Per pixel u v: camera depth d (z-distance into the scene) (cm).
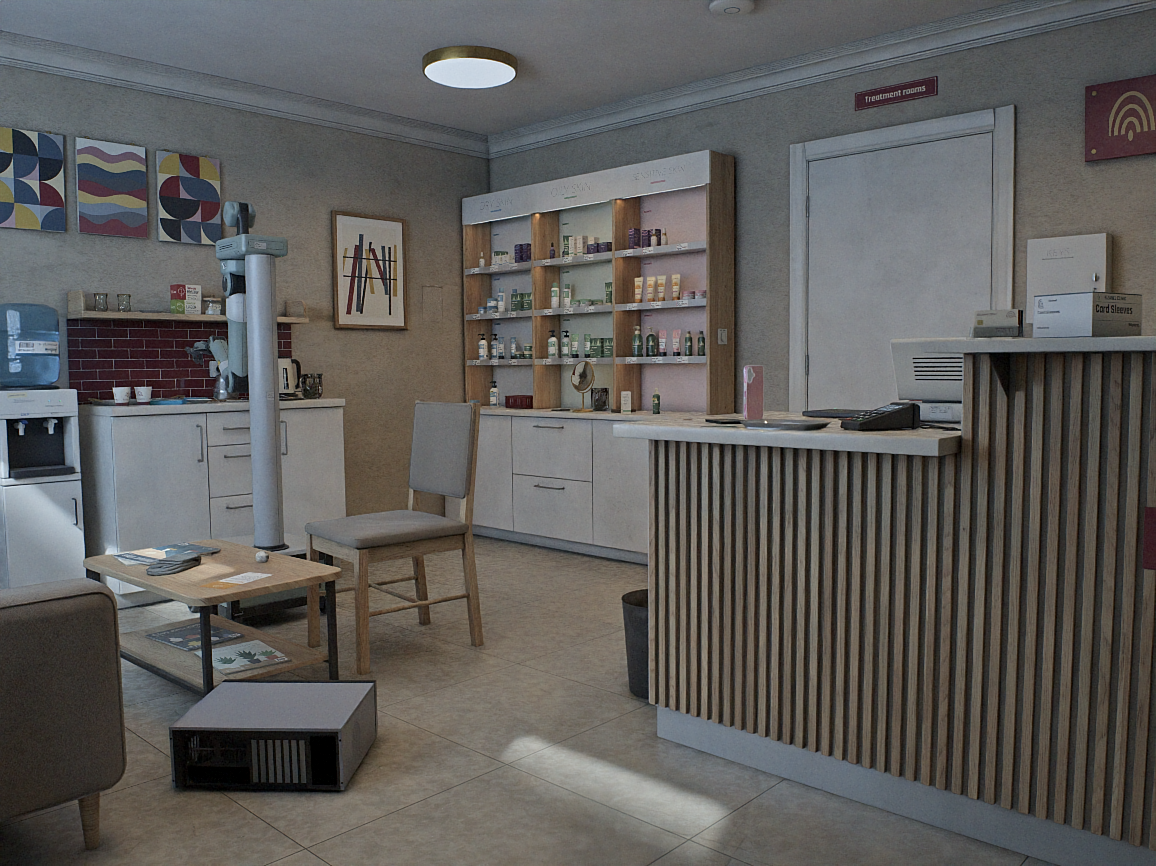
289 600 383.1
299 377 491.4
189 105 463.0
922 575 206.8
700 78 479.1
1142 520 175.9
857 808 218.8
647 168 489.8
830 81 442.8
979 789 200.1
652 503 256.7
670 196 508.5
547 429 526.2
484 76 444.6
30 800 186.4
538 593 433.7
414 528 332.0
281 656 290.8
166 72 446.6
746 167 477.7
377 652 344.7
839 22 399.3
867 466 214.4
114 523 399.6
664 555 254.9
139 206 445.4
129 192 441.5
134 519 402.8
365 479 550.7
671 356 486.8
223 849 201.6
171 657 291.7
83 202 426.4
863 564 216.5
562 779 236.9
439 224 582.6
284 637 364.4
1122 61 357.2
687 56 444.3
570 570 482.2
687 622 251.7
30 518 381.6
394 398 563.5
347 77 470.4
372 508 555.2
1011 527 192.9
